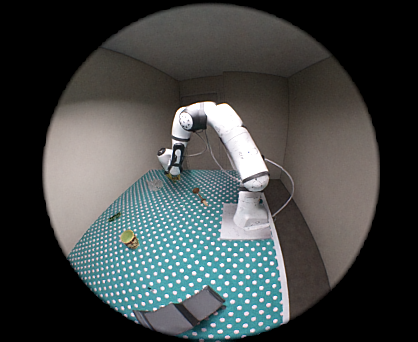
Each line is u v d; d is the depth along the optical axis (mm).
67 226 297
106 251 374
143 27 291
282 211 1701
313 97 1024
